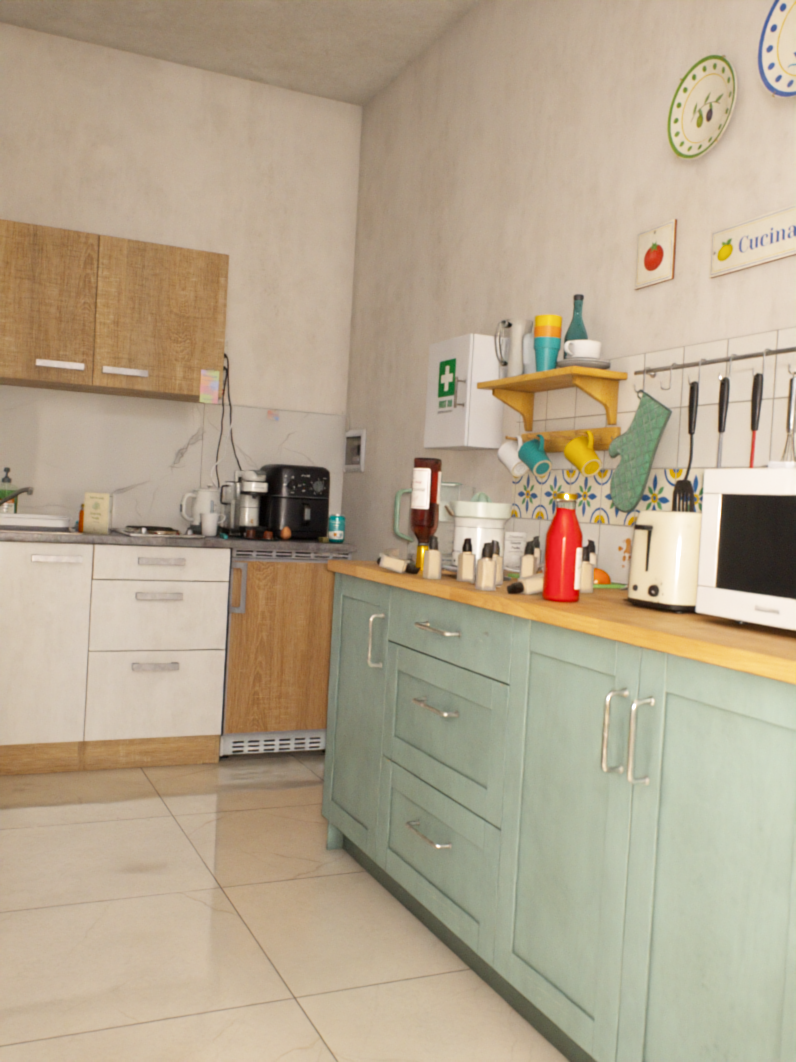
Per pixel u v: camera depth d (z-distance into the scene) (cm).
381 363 416.1
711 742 147.2
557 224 298.5
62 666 350.4
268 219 432.3
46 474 398.0
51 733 349.9
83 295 371.3
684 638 149.7
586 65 288.1
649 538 191.1
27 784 337.3
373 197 431.7
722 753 145.0
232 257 426.5
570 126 294.3
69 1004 196.5
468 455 343.5
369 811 259.2
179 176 415.7
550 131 304.2
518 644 196.1
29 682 346.1
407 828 239.6
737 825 141.7
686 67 248.2
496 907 199.9
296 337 439.9
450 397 327.8
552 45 305.2
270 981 210.3
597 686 173.1
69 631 350.9
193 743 373.0
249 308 430.5
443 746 224.4
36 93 391.4
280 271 435.5
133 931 230.3
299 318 440.1
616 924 164.7
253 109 427.4
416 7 355.3
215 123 421.0
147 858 276.1
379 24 369.6
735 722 142.9
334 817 281.6
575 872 176.7
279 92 431.8
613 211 273.3
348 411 448.2
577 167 290.1
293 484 405.3
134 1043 184.0
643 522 194.0
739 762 141.9
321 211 442.1
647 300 258.3
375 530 414.6
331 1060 182.1
